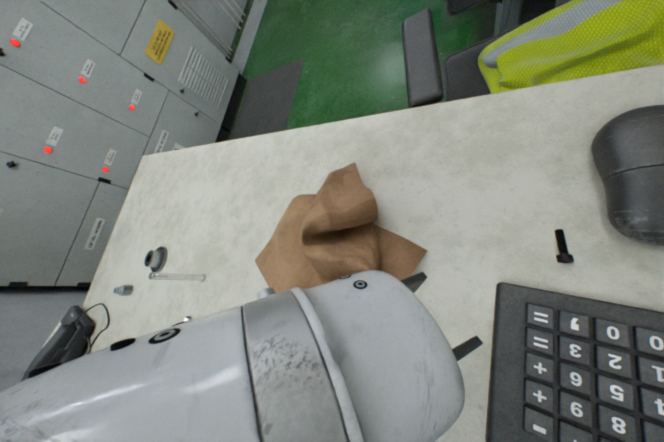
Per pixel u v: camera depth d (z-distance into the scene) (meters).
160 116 1.555
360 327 0.084
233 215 0.428
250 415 0.053
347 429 0.057
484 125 0.244
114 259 0.663
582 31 0.436
